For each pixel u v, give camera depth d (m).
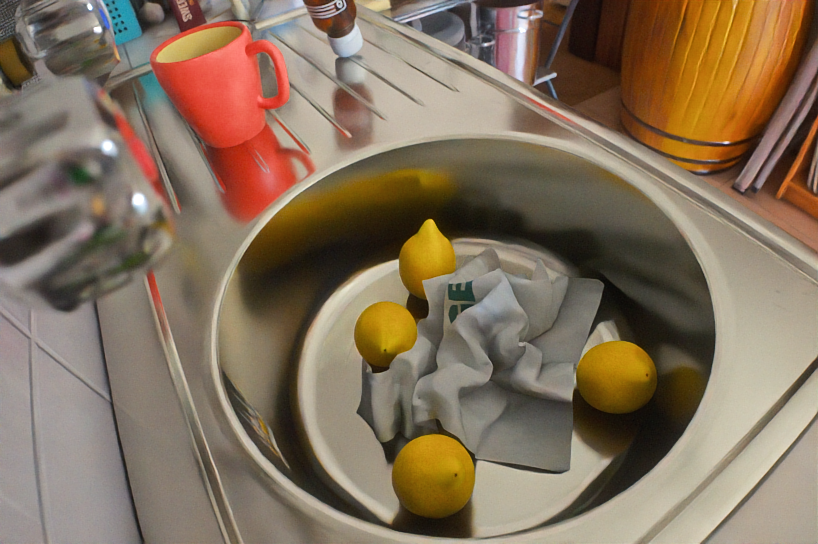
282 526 0.244
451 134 0.476
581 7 2.182
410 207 0.535
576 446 0.404
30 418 0.201
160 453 0.269
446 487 0.320
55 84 0.077
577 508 0.362
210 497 0.250
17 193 0.072
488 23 1.201
